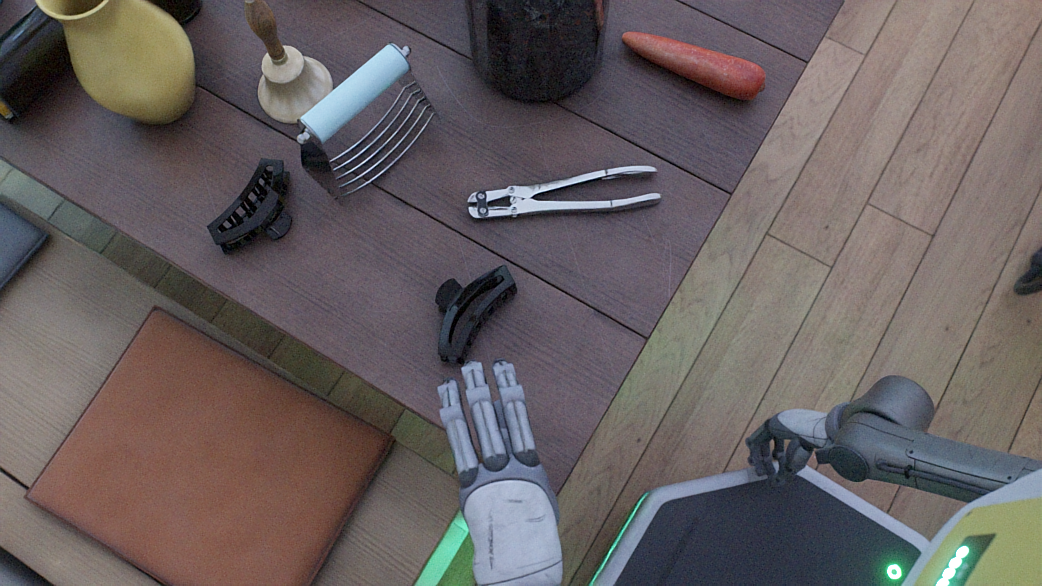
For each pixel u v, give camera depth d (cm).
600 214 90.4
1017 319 162.0
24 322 121.1
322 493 109.3
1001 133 173.4
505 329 87.0
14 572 114.6
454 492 112.0
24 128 95.9
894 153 173.0
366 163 93.2
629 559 127.0
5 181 178.3
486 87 95.4
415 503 111.7
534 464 64.9
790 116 176.2
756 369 160.9
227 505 109.2
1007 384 158.4
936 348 160.8
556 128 93.6
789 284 165.6
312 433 111.6
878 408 102.2
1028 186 169.8
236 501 109.3
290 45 98.0
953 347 160.8
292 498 109.2
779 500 128.7
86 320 120.9
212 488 109.8
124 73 84.5
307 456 110.9
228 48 98.1
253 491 109.6
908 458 95.7
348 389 162.6
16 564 118.0
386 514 111.5
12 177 178.5
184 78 89.3
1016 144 172.6
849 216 169.3
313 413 112.5
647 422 158.7
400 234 90.5
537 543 64.7
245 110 95.7
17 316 121.4
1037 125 173.6
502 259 89.3
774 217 169.8
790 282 165.7
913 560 125.5
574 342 86.4
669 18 97.2
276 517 108.5
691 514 128.6
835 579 125.1
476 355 86.3
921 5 182.9
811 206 170.2
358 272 89.4
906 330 162.1
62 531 112.3
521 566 64.5
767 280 166.0
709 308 164.7
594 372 85.4
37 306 121.8
